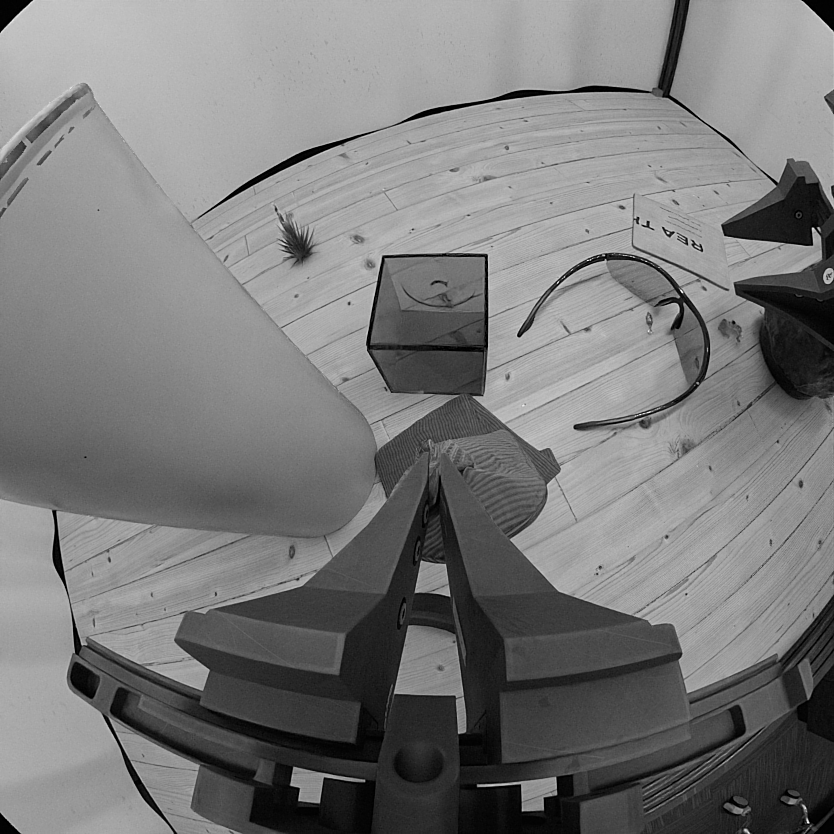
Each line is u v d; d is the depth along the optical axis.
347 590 0.063
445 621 0.210
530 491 0.110
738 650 0.184
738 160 0.344
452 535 0.084
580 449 0.262
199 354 0.091
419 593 0.245
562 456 0.263
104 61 0.143
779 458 0.225
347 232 0.363
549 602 0.054
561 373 0.282
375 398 0.298
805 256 0.276
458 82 0.395
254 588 0.265
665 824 0.489
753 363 0.255
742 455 0.235
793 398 0.236
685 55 0.304
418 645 0.237
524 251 0.323
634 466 0.251
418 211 0.358
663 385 0.265
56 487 0.062
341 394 0.241
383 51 0.310
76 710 0.200
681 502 0.236
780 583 0.192
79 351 0.053
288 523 0.195
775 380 0.243
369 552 0.073
